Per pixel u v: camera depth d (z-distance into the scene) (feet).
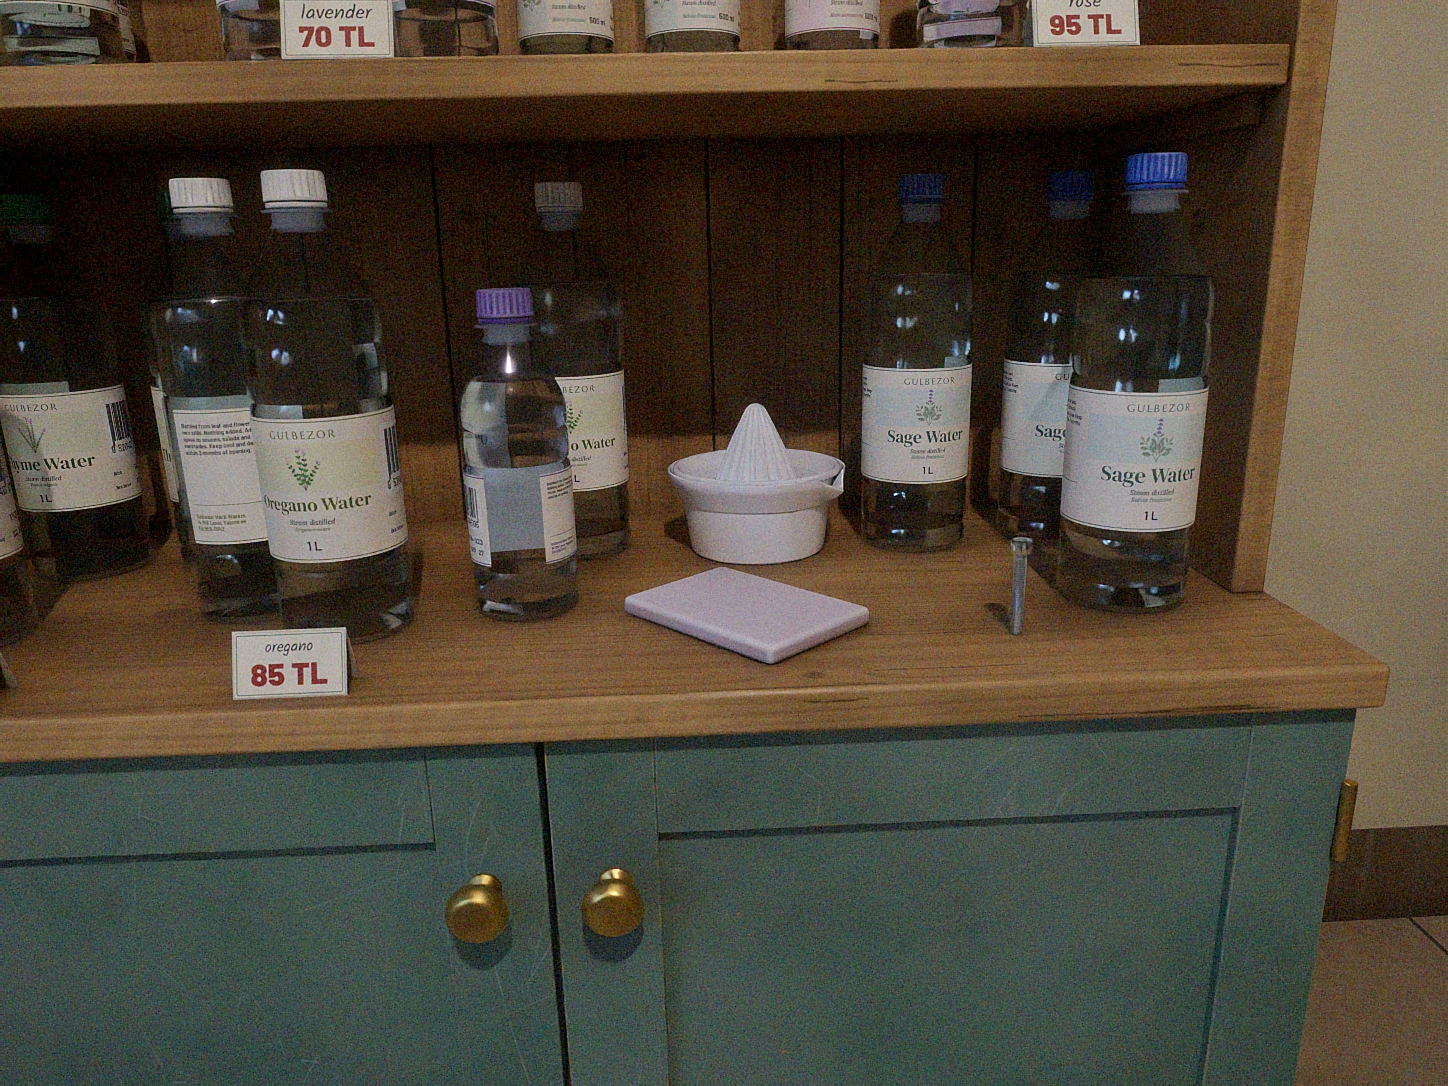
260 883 1.901
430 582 2.388
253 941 1.934
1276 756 1.890
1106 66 1.895
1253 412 2.080
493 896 1.801
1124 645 1.924
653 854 1.889
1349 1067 2.890
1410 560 3.147
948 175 2.725
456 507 2.917
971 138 2.701
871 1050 2.067
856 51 1.871
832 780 1.864
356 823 1.846
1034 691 1.788
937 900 1.975
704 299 2.786
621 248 2.740
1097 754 1.873
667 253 2.749
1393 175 2.825
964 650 1.919
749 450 2.480
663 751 1.833
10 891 1.883
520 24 2.321
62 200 2.645
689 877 1.936
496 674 1.860
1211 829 1.958
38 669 1.930
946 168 2.719
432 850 1.897
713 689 1.776
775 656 1.862
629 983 1.966
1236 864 1.951
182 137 2.341
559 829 1.867
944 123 2.443
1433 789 3.379
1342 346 2.952
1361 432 3.026
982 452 2.939
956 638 1.978
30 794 1.803
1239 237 2.106
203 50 2.563
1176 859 1.973
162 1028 1.980
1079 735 1.860
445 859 1.874
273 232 2.690
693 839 1.914
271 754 1.801
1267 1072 2.095
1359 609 3.185
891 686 1.778
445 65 1.846
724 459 2.538
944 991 2.035
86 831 1.827
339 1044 2.007
